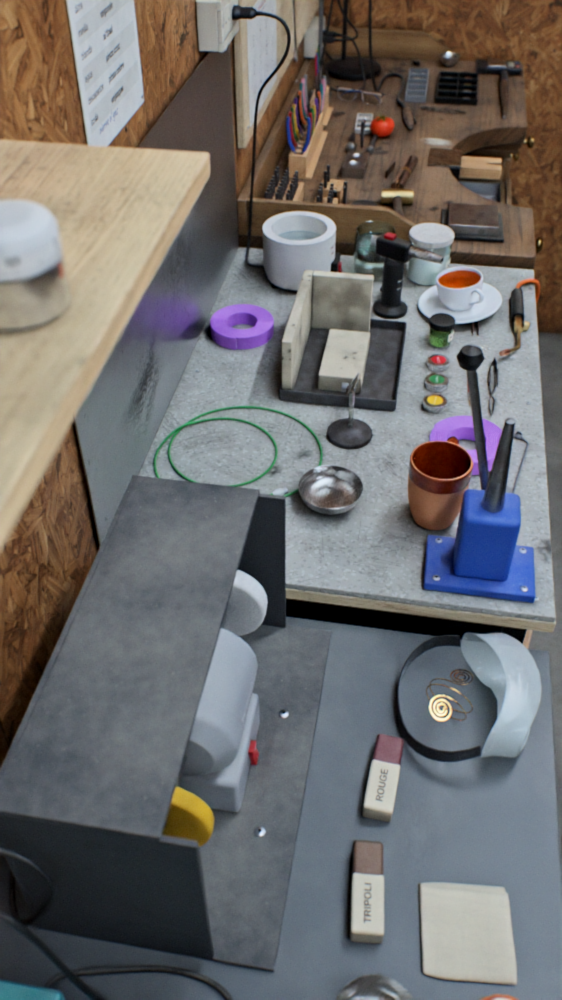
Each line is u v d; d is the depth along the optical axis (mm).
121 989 857
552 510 2570
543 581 1169
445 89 2467
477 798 999
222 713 890
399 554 1206
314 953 880
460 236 1819
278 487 1307
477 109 2362
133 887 790
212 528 975
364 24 2680
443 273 1646
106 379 1144
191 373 1520
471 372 1024
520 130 2279
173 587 912
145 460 1353
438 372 1517
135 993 854
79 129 984
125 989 857
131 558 943
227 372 1521
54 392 499
